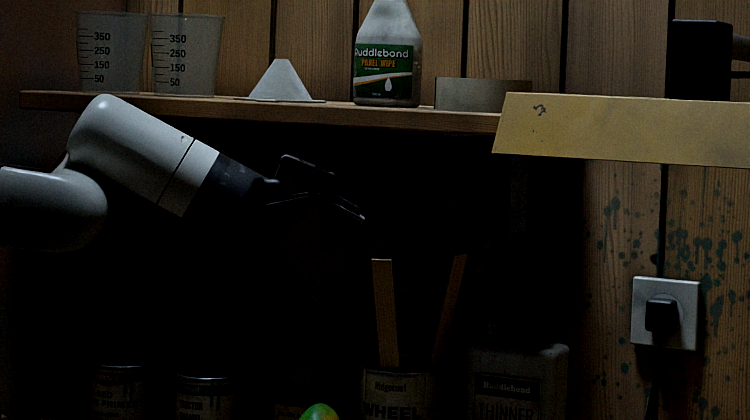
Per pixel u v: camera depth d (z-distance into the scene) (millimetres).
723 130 1130
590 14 1648
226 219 1298
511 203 1679
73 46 1789
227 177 1301
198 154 1298
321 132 1782
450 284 1548
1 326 1688
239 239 1326
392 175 1746
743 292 1582
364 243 1760
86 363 1842
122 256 1896
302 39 1792
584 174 1652
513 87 1490
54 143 1763
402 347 1741
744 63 1581
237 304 1827
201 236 1848
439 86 1508
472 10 1704
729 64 1207
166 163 1281
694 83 1168
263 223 1329
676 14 1610
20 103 1656
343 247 1770
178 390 1636
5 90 1676
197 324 1850
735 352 1586
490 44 1695
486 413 1543
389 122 1475
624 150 1149
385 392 1542
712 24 1162
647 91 1623
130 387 1669
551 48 1666
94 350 1856
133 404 1672
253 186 1312
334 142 1775
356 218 1348
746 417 1581
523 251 1680
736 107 1137
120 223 1897
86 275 1834
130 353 1750
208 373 1705
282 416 1616
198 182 1288
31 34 1714
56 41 1758
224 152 1834
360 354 1763
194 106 1565
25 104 1653
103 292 1868
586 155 1158
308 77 1789
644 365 1625
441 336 1560
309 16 1788
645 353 1624
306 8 1789
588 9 1649
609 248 1640
